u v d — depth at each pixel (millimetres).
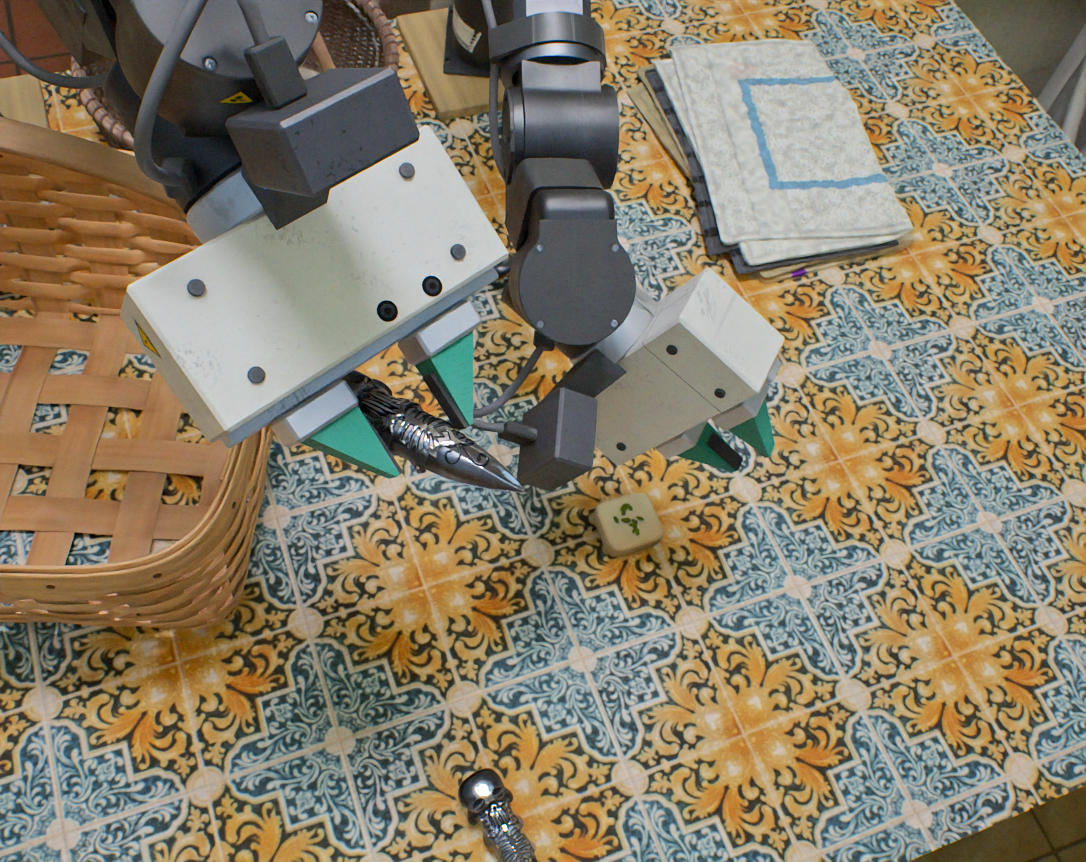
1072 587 769
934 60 1062
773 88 974
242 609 700
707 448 617
